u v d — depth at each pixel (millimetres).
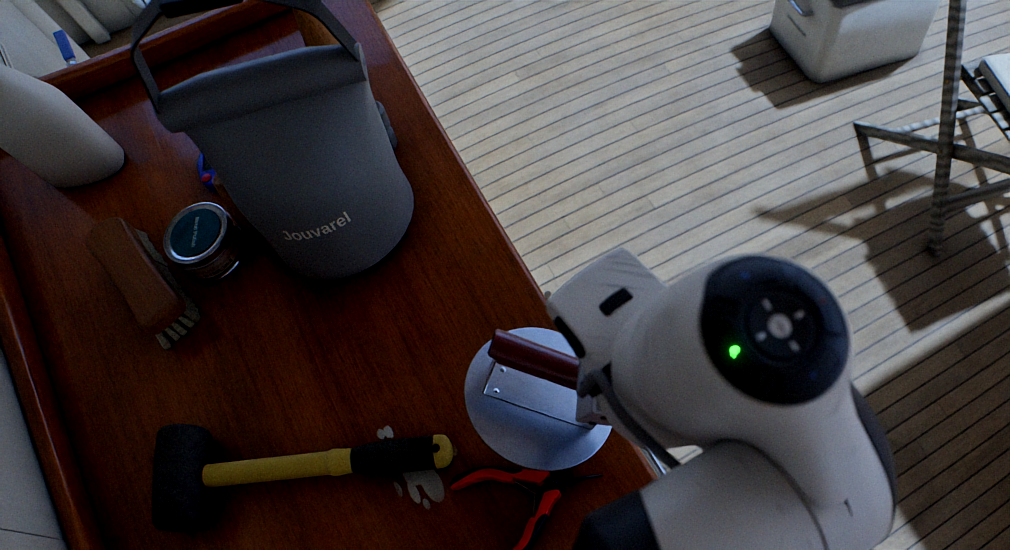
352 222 621
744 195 1840
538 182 1787
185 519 568
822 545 335
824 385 297
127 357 649
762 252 1796
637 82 1918
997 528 1659
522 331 623
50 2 1663
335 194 580
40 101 605
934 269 1842
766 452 337
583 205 1780
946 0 2181
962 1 1320
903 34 1927
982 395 1753
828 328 300
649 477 679
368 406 667
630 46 1957
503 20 1946
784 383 289
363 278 704
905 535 1629
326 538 627
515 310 712
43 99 607
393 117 766
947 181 1673
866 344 1754
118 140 721
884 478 351
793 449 314
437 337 695
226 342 667
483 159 1792
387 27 1902
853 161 1915
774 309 295
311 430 653
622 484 674
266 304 684
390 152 638
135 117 732
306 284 695
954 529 1646
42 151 640
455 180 748
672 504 325
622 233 1768
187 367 655
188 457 581
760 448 340
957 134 1995
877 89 2009
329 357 676
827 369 297
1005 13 2202
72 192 695
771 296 295
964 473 1688
